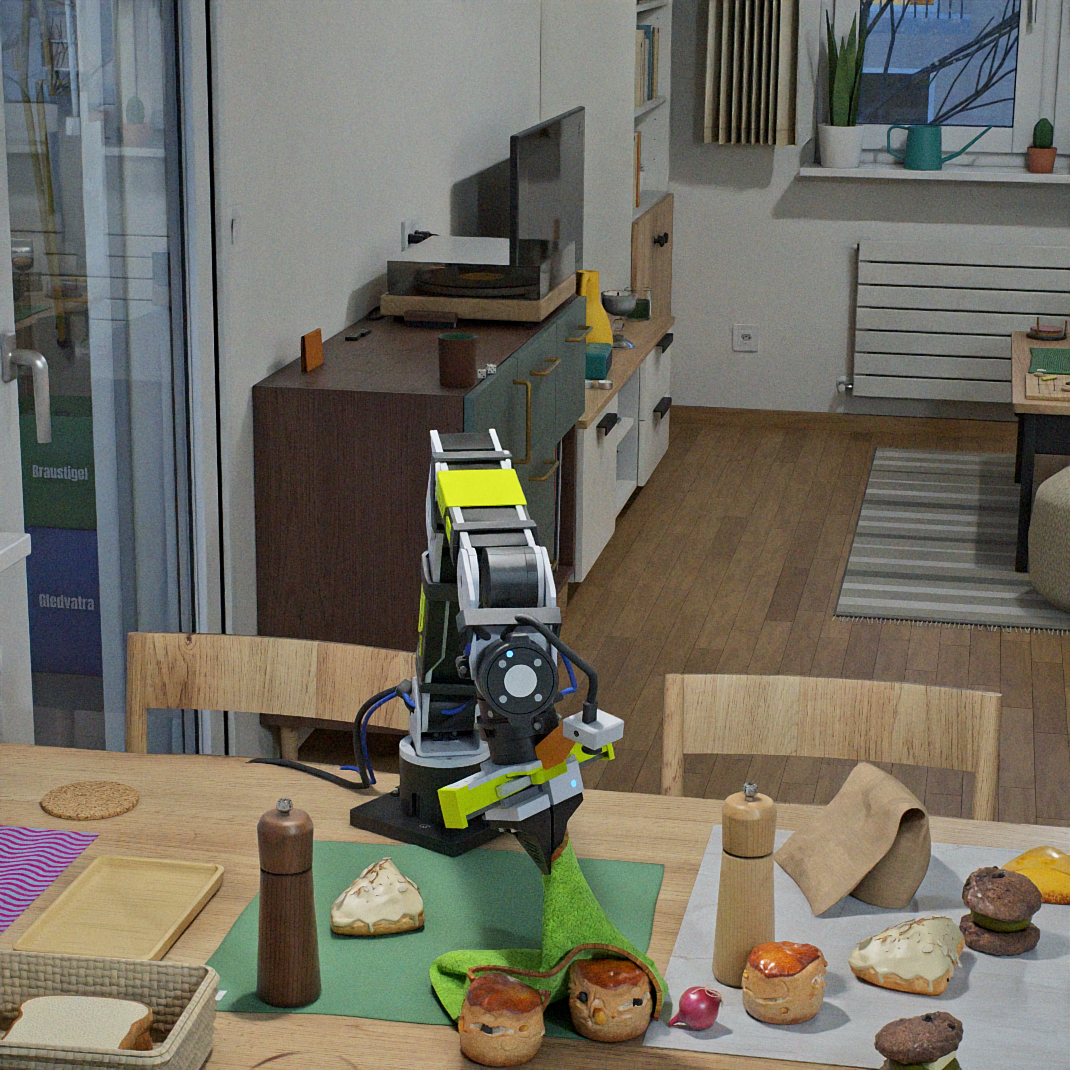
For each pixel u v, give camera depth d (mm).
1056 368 6358
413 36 5353
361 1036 1946
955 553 6240
